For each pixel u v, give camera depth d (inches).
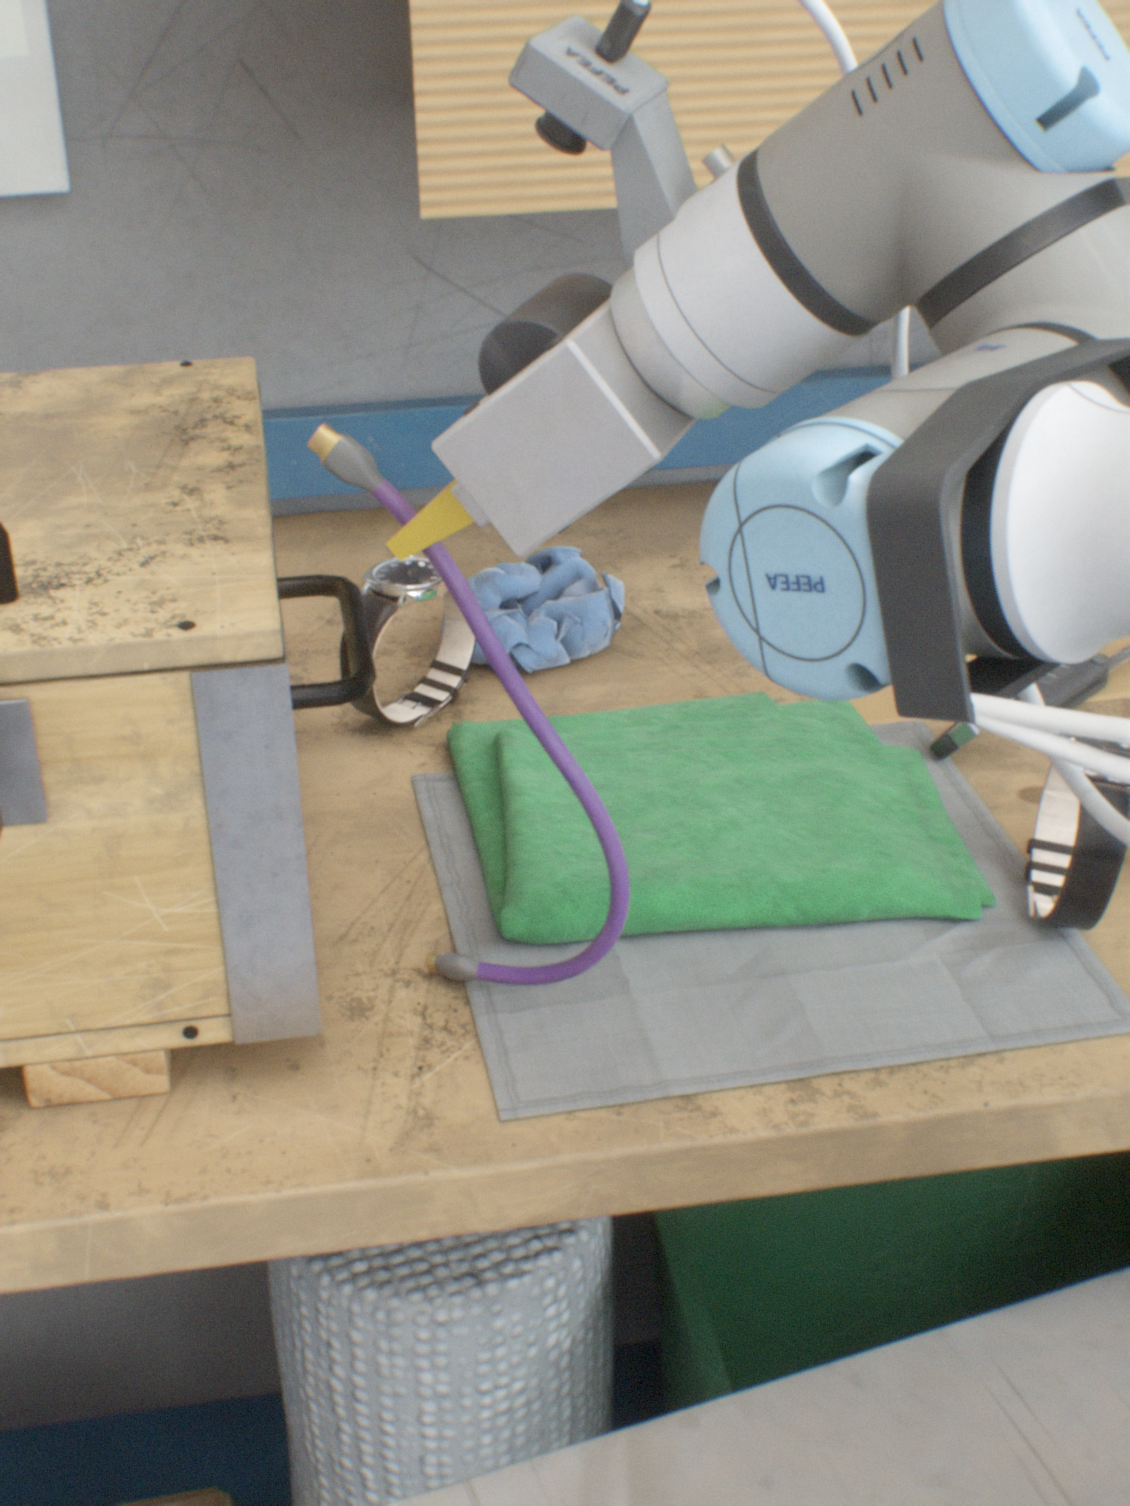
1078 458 16.70
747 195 21.96
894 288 21.78
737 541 17.94
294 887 27.02
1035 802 34.97
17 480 29.78
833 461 17.10
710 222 22.27
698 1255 49.91
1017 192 20.39
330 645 40.89
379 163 44.13
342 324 45.72
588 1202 27.46
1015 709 16.80
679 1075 28.46
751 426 46.76
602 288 24.84
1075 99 20.12
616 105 22.18
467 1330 42.24
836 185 21.17
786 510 17.43
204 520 28.30
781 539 17.59
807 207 21.41
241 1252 26.88
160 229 44.04
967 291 20.81
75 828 26.09
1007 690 17.40
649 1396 58.72
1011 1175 50.43
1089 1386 26.85
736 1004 29.92
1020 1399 26.68
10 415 32.28
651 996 30.12
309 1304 43.16
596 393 22.83
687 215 22.66
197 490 29.30
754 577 17.97
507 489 23.94
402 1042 29.33
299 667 40.05
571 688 39.04
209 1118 27.90
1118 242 20.51
